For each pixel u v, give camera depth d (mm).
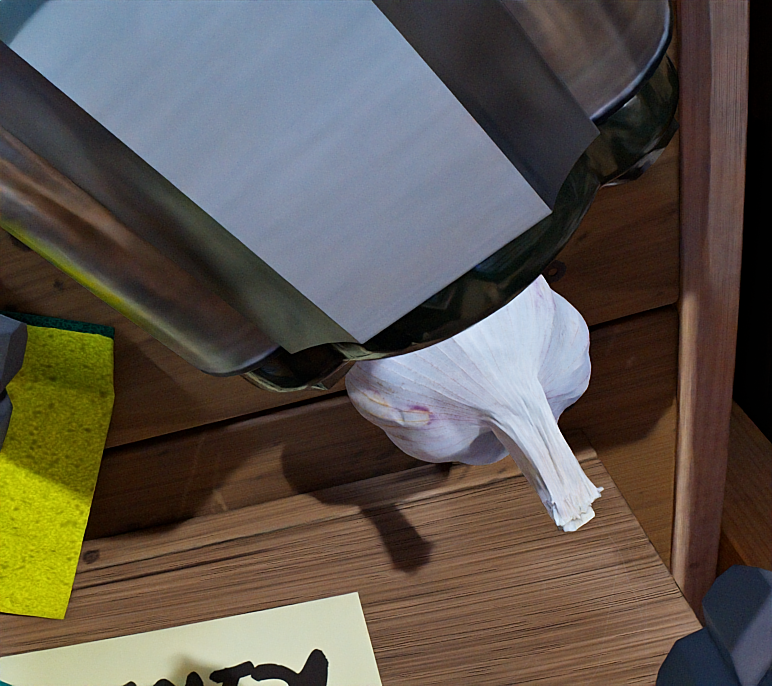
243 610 244
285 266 103
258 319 116
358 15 84
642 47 96
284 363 125
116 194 103
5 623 273
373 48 86
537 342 185
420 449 203
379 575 236
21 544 245
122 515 282
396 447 258
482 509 240
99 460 225
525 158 96
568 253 217
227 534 269
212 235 104
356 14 84
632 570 208
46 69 87
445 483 252
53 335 230
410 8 86
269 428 257
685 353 252
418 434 200
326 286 105
